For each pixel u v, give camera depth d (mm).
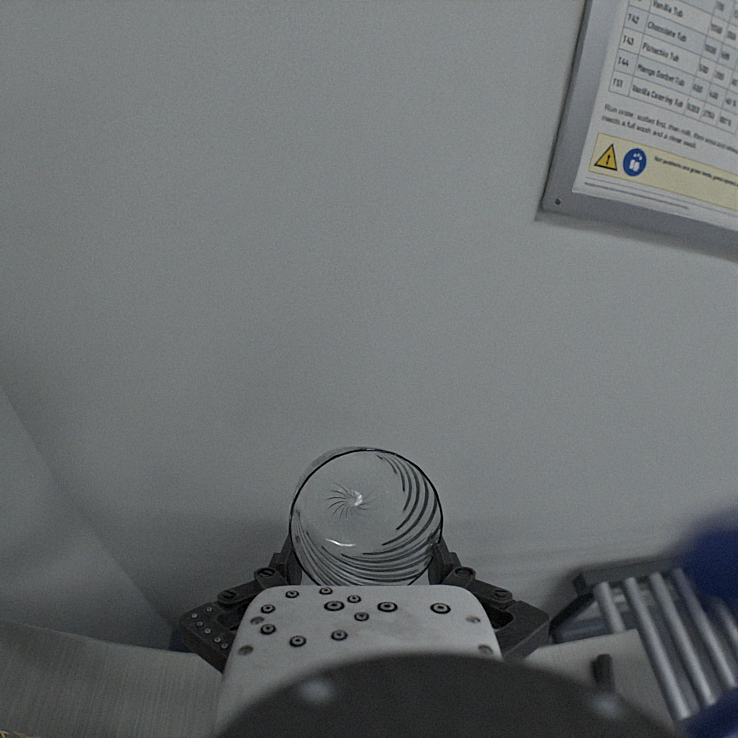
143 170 302
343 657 116
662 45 246
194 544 669
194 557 700
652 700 307
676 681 573
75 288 363
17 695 260
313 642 124
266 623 136
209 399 461
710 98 269
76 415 469
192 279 369
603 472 593
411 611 145
